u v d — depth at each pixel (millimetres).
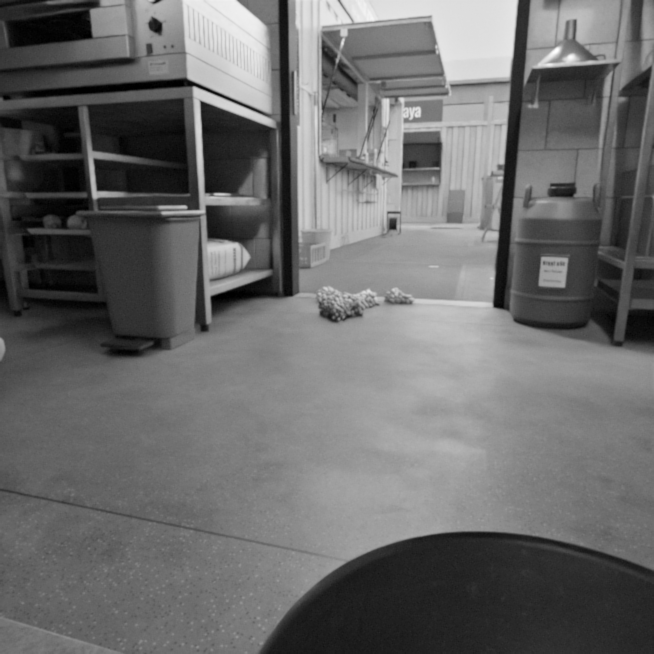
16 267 2118
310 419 1123
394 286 2966
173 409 1178
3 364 1510
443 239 7036
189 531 737
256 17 2364
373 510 788
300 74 4269
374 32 4769
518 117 2141
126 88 1851
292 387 1320
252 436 1040
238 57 2034
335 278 3290
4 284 3032
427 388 1313
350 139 7791
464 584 192
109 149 2748
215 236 2682
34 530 740
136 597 613
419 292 2763
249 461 939
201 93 1742
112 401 1226
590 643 184
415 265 4000
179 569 660
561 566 183
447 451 977
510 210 2232
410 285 3004
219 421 1112
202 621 578
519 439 1027
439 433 1054
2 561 675
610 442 1014
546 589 187
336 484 861
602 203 2079
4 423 1102
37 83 1870
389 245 5986
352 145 7803
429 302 2463
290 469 910
